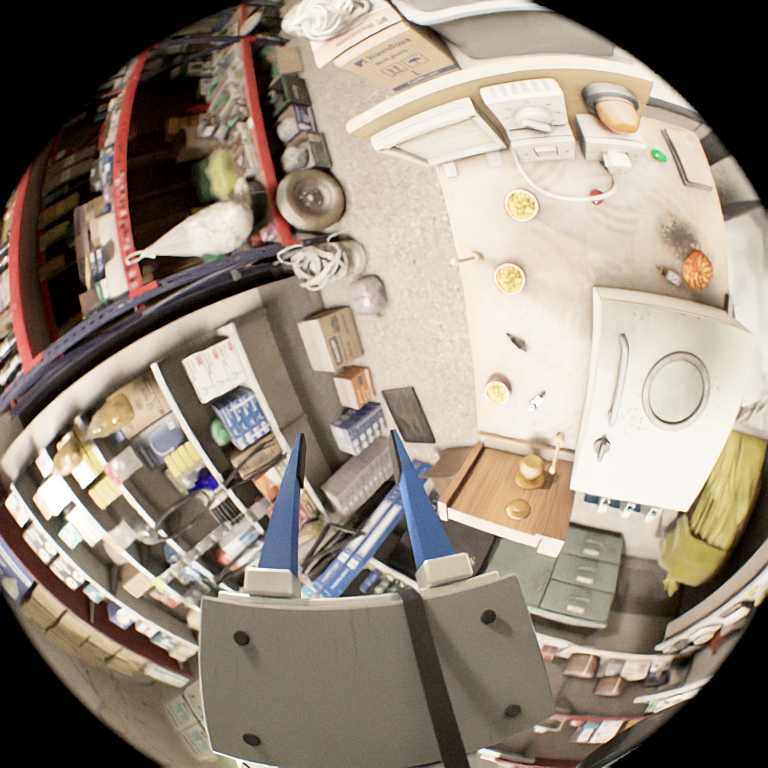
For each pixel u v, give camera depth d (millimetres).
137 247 1028
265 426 1377
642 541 1035
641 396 231
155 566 946
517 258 361
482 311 455
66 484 490
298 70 643
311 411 1928
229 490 1200
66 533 444
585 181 212
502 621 70
